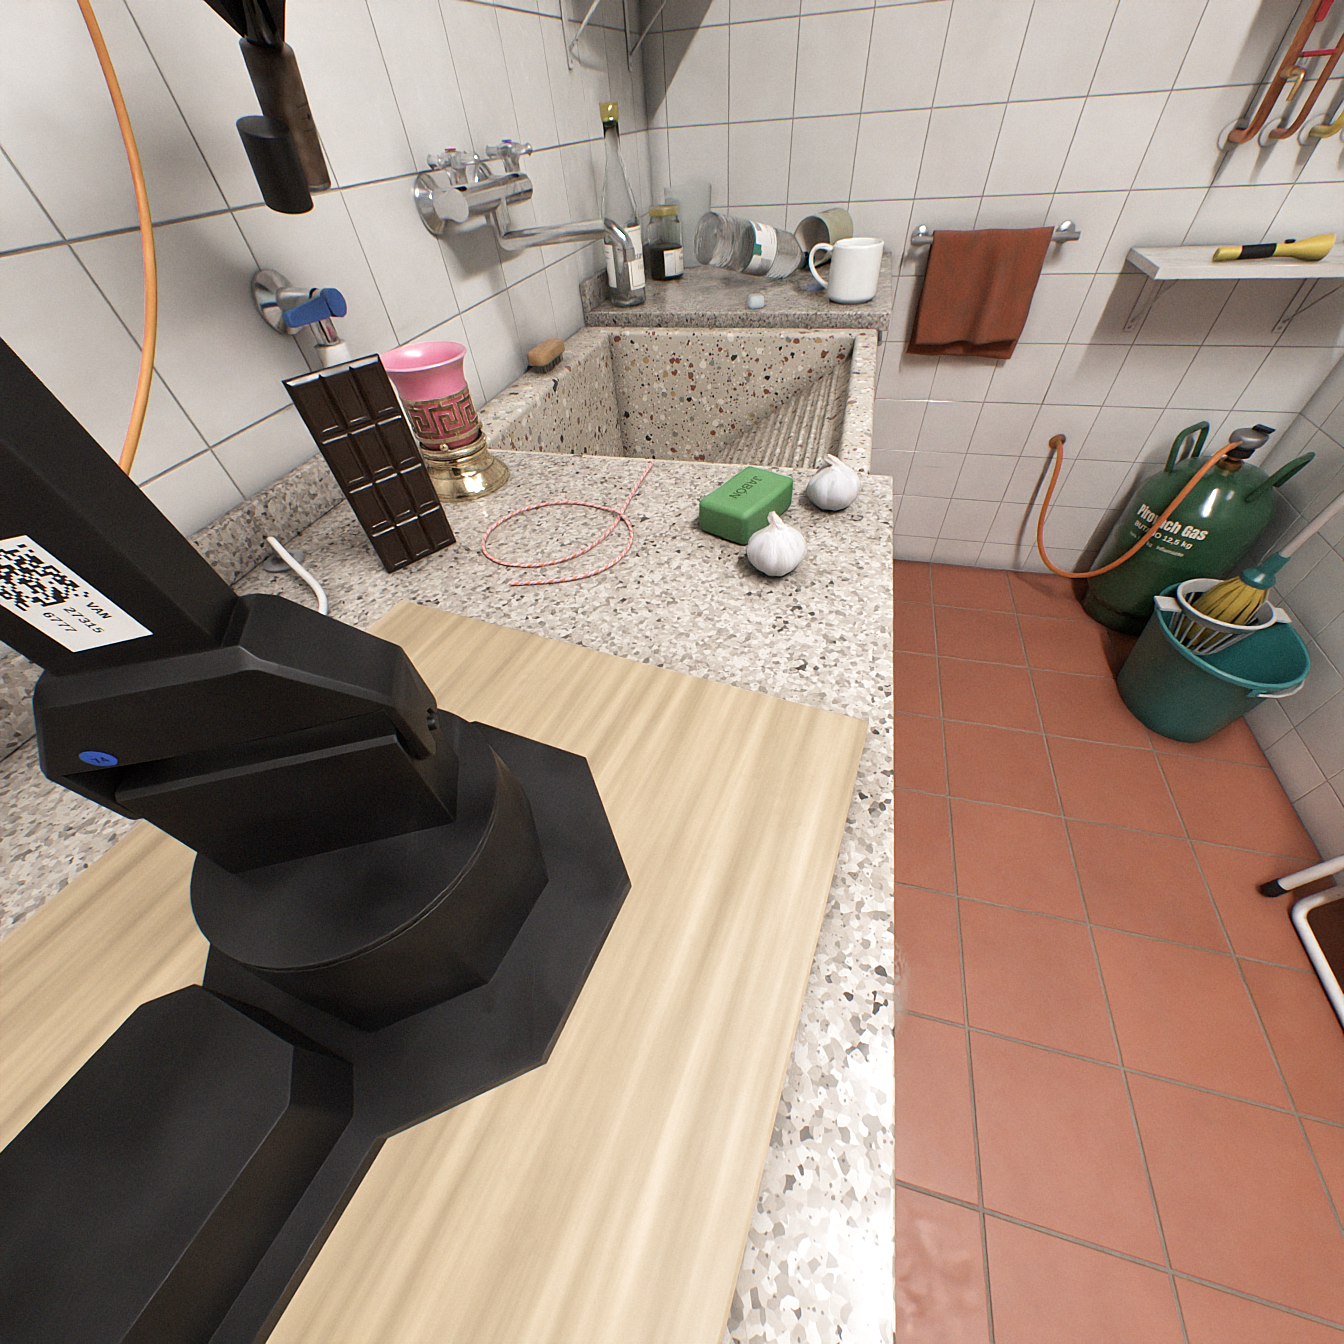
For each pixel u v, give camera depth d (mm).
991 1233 819
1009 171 1226
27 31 358
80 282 401
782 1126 226
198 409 487
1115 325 1370
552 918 270
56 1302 158
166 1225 168
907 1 1093
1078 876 1174
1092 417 1523
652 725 361
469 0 721
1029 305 1333
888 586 464
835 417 863
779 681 397
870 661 405
